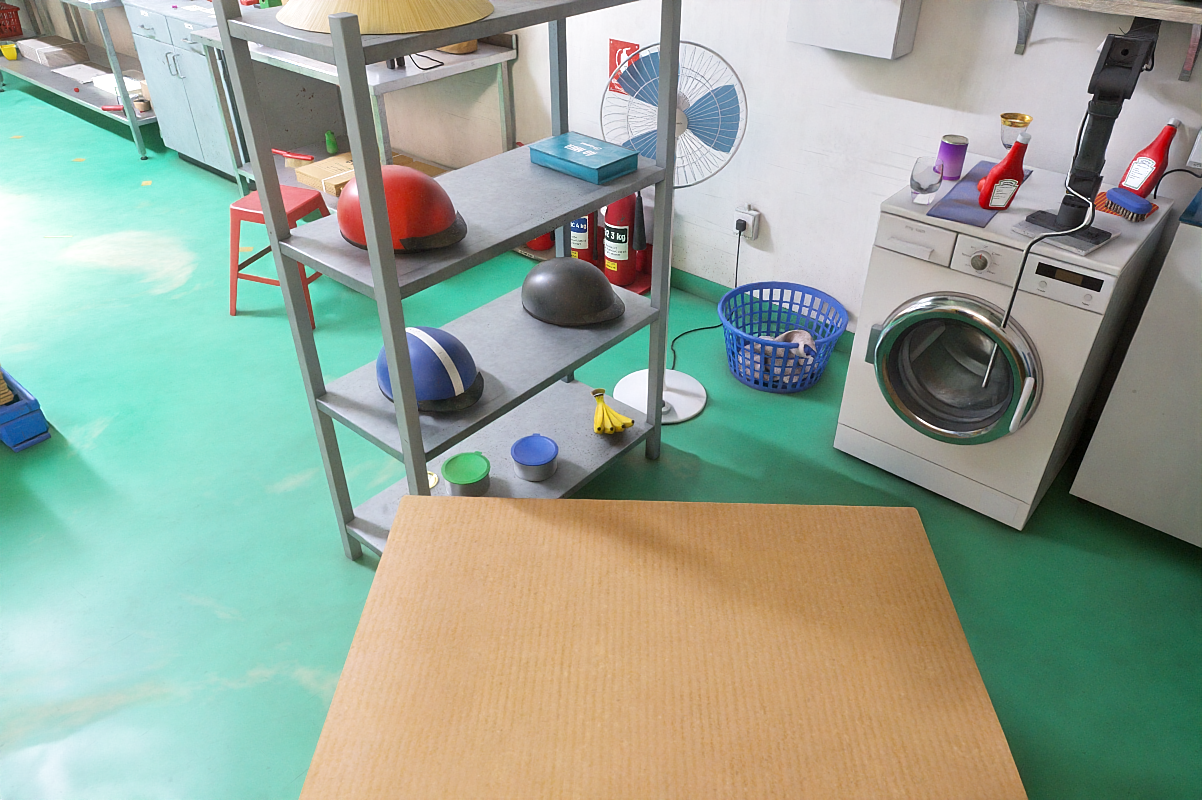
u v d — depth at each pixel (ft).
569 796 4.121
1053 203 7.538
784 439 9.298
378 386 6.899
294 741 6.309
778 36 9.506
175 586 7.533
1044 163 8.313
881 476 8.801
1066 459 8.900
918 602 5.126
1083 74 7.772
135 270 12.494
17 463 8.898
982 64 8.283
